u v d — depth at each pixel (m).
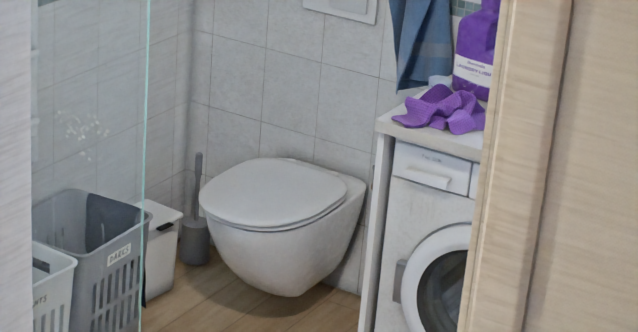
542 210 1.514
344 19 4.277
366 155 4.391
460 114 3.558
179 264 4.685
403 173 3.651
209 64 4.596
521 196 1.506
